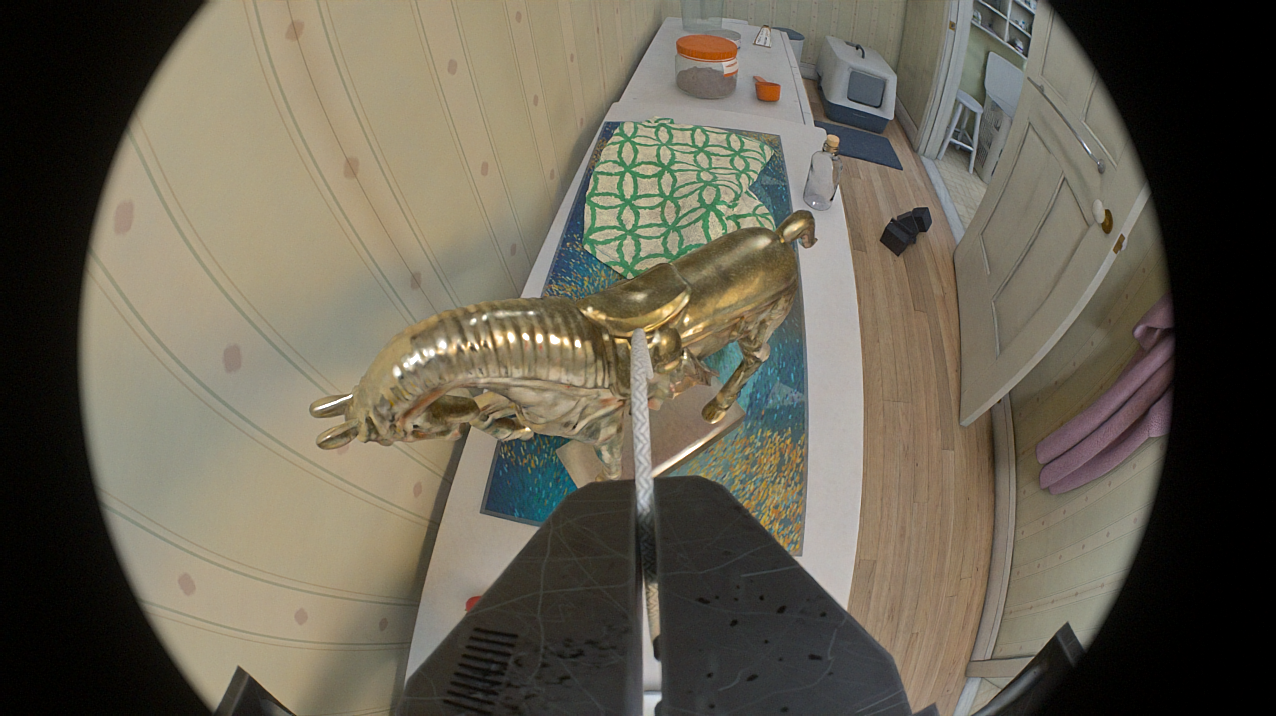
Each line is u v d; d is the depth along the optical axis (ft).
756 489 1.119
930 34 4.305
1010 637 1.825
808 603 0.189
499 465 1.200
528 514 1.126
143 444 0.244
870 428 3.806
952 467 3.473
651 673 0.893
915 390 3.947
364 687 0.730
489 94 1.097
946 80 4.477
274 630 0.476
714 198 1.442
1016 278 2.920
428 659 0.166
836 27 6.110
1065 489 1.887
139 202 0.188
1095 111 0.884
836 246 1.534
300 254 0.604
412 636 1.029
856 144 6.093
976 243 4.011
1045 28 1.080
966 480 3.373
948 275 4.677
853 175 5.688
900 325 4.350
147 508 0.223
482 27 0.932
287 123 0.471
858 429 1.179
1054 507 2.045
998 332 3.232
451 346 0.478
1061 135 1.618
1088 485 1.567
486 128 1.139
